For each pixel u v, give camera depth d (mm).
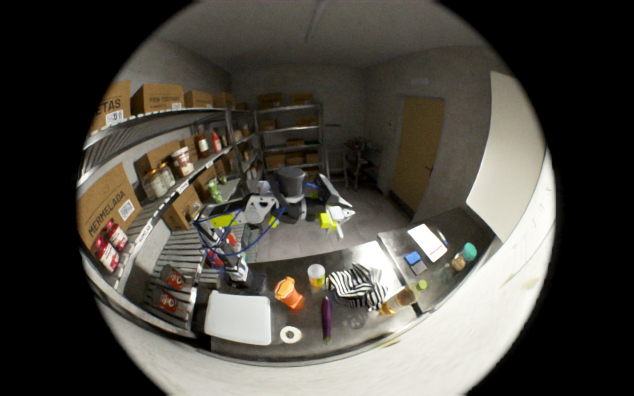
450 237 727
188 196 786
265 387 82
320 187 324
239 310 381
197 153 905
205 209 340
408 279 565
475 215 817
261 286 584
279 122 2554
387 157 2385
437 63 553
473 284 216
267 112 2317
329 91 2301
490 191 249
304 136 2858
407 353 124
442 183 1283
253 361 235
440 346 73
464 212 931
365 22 444
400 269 624
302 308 511
